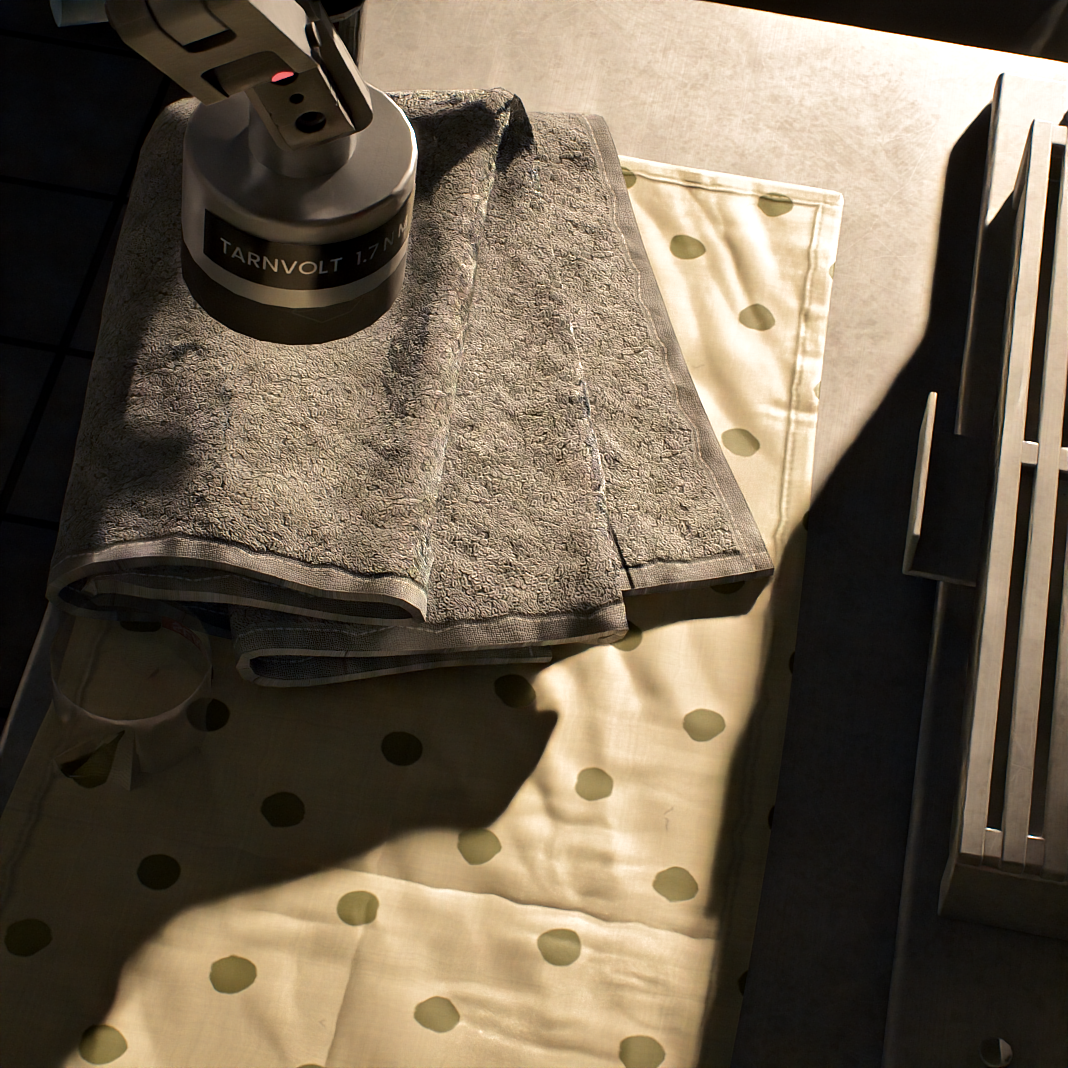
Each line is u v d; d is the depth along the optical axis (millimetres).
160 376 934
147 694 886
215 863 853
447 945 840
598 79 1078
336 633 880
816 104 1076
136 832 858
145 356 941
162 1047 815
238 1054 815
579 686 901
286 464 901
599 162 1035
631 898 855
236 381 926
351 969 833
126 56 2382
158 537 882
